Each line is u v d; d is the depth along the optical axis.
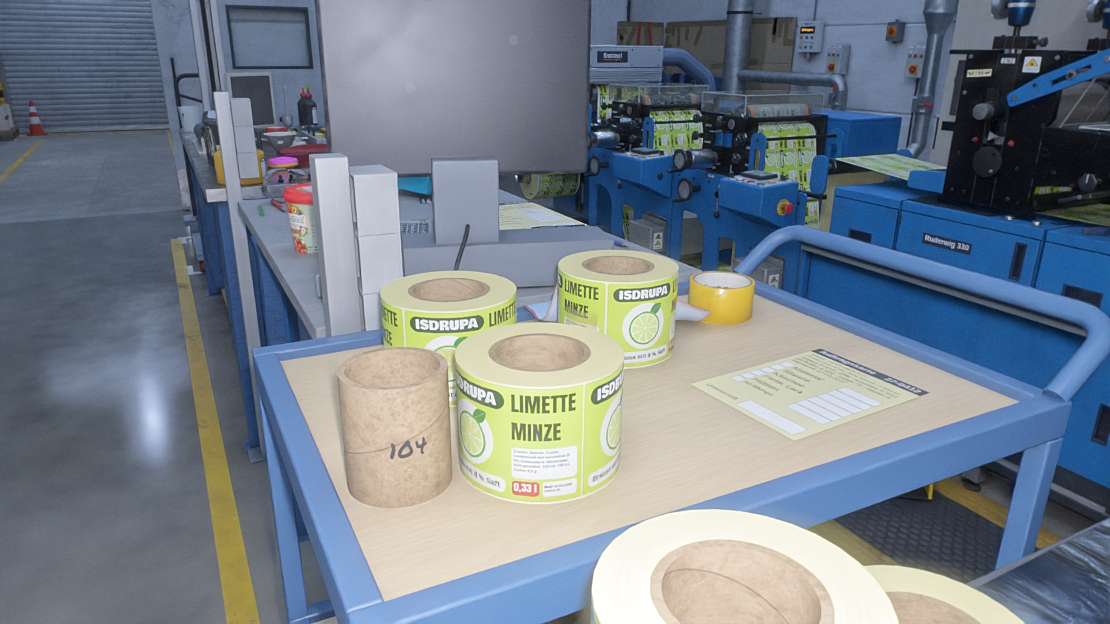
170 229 5.696
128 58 12.027
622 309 0.851
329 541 0.545
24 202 6.621
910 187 2.499
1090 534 0.764
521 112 1.159
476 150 1.163
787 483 0.623
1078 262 2.014
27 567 2.002
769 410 0.773
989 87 2.215
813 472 0.640
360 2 1.062
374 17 1.072
